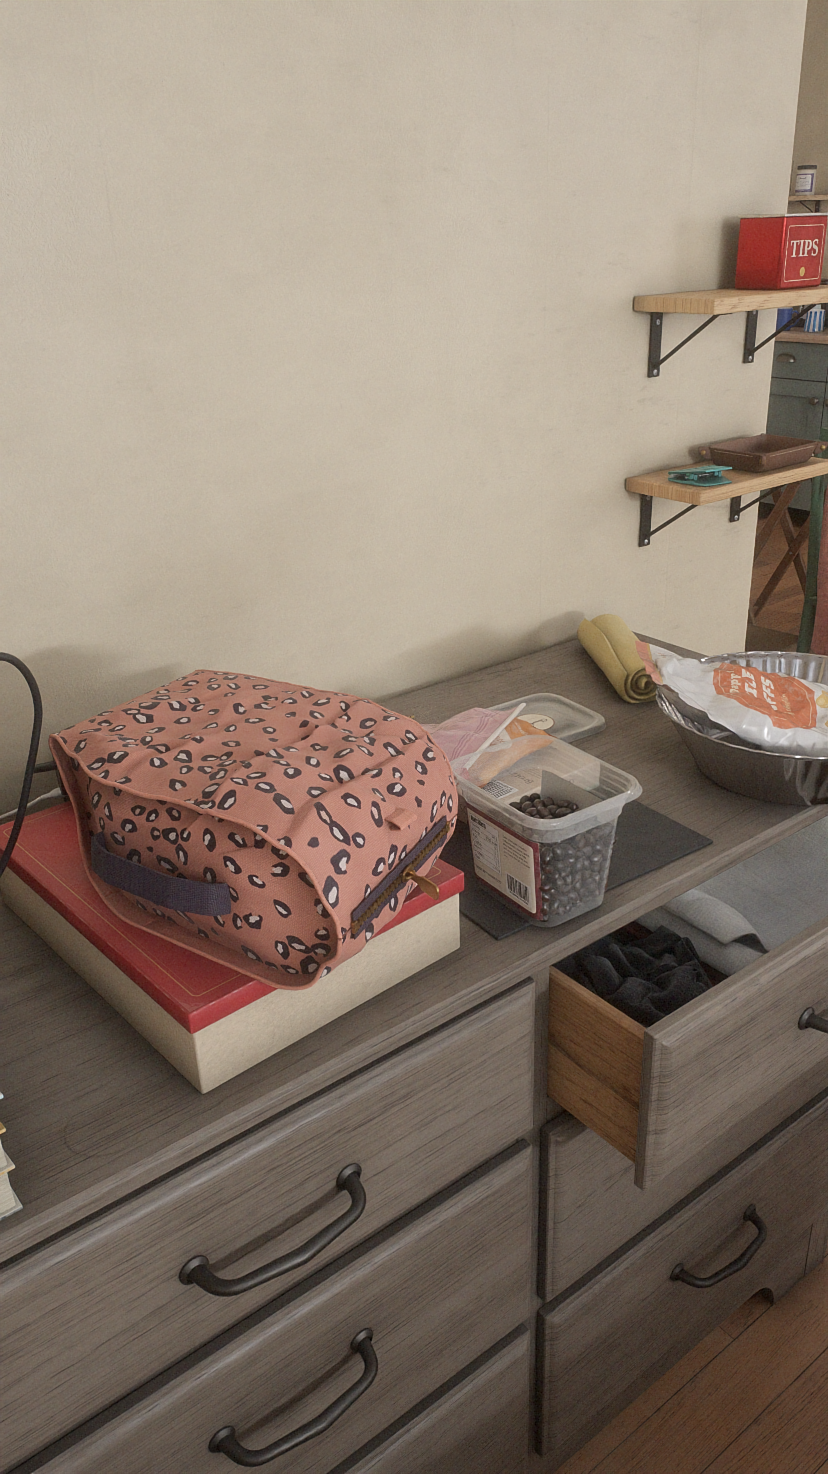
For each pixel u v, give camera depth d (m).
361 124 1.106
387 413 1.233
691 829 1.023
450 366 1.266
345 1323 0.880
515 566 1.429
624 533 1.539
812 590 2.804
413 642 1.363
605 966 0.956
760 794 1.068
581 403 1.411
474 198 1.216
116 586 1.099
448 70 1.147
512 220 1.256
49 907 0.857
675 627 1.678
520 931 0.889
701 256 1.462
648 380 1.474
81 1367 0.719
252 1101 0.724
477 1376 1.042
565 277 1.330
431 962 0.852
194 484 1.116
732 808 1.064
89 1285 0.701
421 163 1.162
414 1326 0.941
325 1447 0.916
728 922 1.038
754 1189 1.287
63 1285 0.688
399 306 1.199
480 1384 1.041
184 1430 0.800
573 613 1.526
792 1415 1.354
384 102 1.114
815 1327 1.461
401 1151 0.855
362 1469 0.969
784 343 4.931
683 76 1.346
